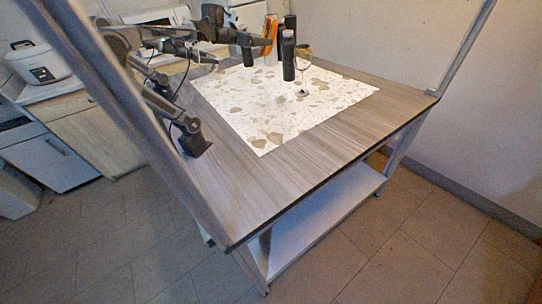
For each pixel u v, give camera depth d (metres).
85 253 1.305
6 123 1.319
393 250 1.115
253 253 0.965
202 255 1.209
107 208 1.549
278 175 0.609
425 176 1.418
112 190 1.680
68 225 1.476
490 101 0.959
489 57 0.895
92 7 1.468
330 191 1.171
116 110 0.185
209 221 0.375
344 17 1.363
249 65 1.288
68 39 0.149
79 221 1.491
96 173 1.744
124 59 0.431
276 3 1.602
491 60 0.894
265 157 0.673
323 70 1.135
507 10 0.792
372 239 1.168
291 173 0.609
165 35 0.503
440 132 1.204
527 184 0.987
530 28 0.764
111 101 0.179
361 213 1.290
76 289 1.154
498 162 1.043
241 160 0.675
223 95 1.044
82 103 1.320
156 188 1.642
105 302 1.090
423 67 1.120
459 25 0.926
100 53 0.158
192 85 1.187
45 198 1.697
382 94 0.882
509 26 0.807
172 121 0.646
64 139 1.368
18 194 1.519
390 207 1.299
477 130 1.053
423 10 1.007
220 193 0.584
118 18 1.576
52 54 1.249
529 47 0.788
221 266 1.152
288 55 0.977
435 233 1.156
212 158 0.699
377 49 1.280
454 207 1.255
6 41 1.326
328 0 1.402
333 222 1.033
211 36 0.626
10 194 1.460
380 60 1.296
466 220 1.190
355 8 1.276
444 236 1.139
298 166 0.627
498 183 1.085
